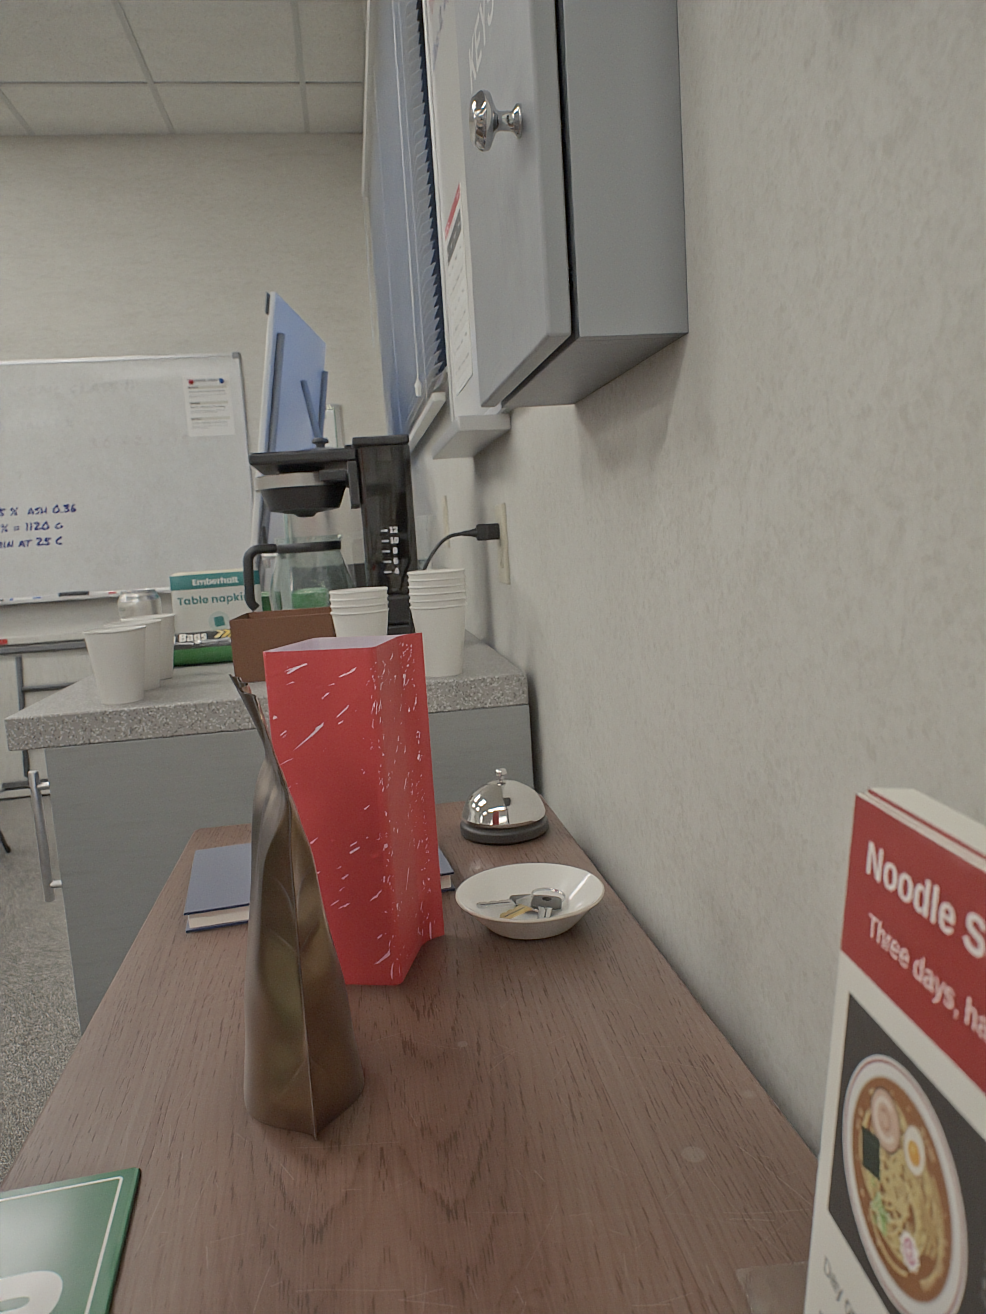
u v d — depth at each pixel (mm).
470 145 782
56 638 4349
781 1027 520
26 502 4293
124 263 4243
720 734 574
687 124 547
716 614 564
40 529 4315
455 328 1553
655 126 553
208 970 631
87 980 1114
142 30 3366
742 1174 401
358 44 3556
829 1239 241
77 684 1318
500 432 1220
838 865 440
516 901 676
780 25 430
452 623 1150
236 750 1107
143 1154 441
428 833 649
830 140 396
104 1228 389
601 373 698
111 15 3261
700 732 608
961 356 324
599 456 793
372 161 3100
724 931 595
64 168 4162
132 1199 406
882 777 396
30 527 4307
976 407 319
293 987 434
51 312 4224
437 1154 427
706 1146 420
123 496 4350
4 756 4324
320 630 1221
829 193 400
